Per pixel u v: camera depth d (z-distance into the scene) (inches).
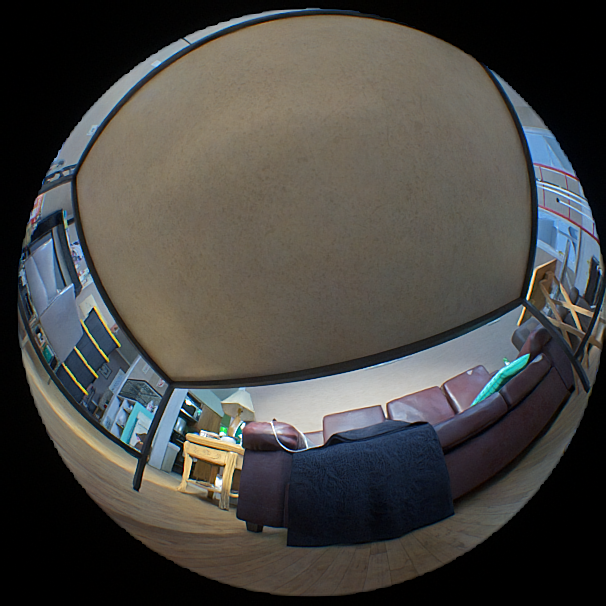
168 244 14.91
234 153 11.08
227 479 30.13
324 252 16.16
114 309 18.79
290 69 6.20
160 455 53.01
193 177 11.73
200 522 8.28
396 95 7.43
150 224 13.44
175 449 65.65
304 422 62.95
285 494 17.77
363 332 21.20
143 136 7.43
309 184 12.98
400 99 7.65
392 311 19.67
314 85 7.56
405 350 21.83
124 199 11.06
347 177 12.62
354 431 27.18
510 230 13.12
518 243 13.80
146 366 107.64
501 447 10.25
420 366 67.68
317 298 18.68
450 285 17.87
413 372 66.73
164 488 17.50
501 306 19.71
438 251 15.78
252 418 66.72
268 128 10.07
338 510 13.05
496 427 13.86
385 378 69.53
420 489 12.16
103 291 16.62
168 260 15.85
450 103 6.21
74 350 31.23
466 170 10.65
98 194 9.11
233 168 11.83
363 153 11.38
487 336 62.24
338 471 18.73
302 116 9.56
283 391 78.67
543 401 8.95
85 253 12.22
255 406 74.31
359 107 8.84
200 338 21.74
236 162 11.56
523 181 8.39
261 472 21.18
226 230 14.77
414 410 40.58
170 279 17.06
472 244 15.00
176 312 19.48
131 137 6.73
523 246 13.85
